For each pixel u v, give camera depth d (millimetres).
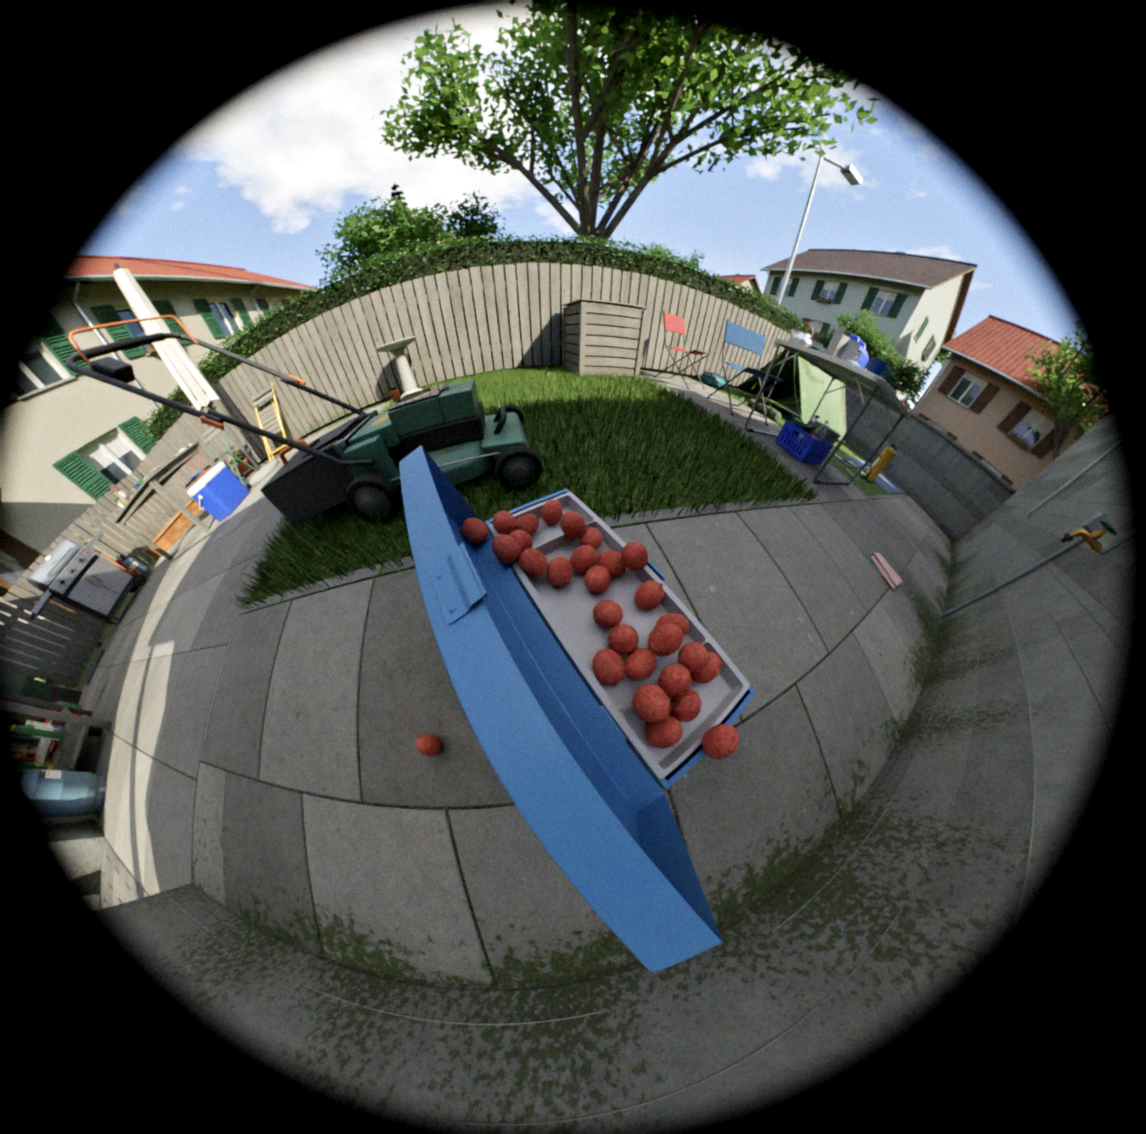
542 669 280
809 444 946
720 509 685
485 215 2307
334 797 237
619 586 371
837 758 241
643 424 1055
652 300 1583
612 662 264
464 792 290
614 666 261
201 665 306
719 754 177
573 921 150
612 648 289
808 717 316
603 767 212
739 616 472
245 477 1522
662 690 225
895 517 850
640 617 340
